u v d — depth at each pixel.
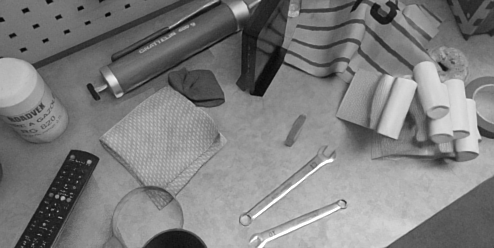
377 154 0.726
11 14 0.677
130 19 0.820
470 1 0.813
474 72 0.814
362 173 0.722
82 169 0.703
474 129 0.661
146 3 0.809
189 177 0.706
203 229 0.677
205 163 0.725
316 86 0.794
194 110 0.734
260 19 0.641
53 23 0.733
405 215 0.693
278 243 0.670
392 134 0.634
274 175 0.718
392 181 0.717
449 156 0.739
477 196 1.593
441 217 1.557
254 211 0.684
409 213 0.694
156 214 0.686
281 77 0.801
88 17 0.762
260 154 0.734
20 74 0.621
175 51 0.765
